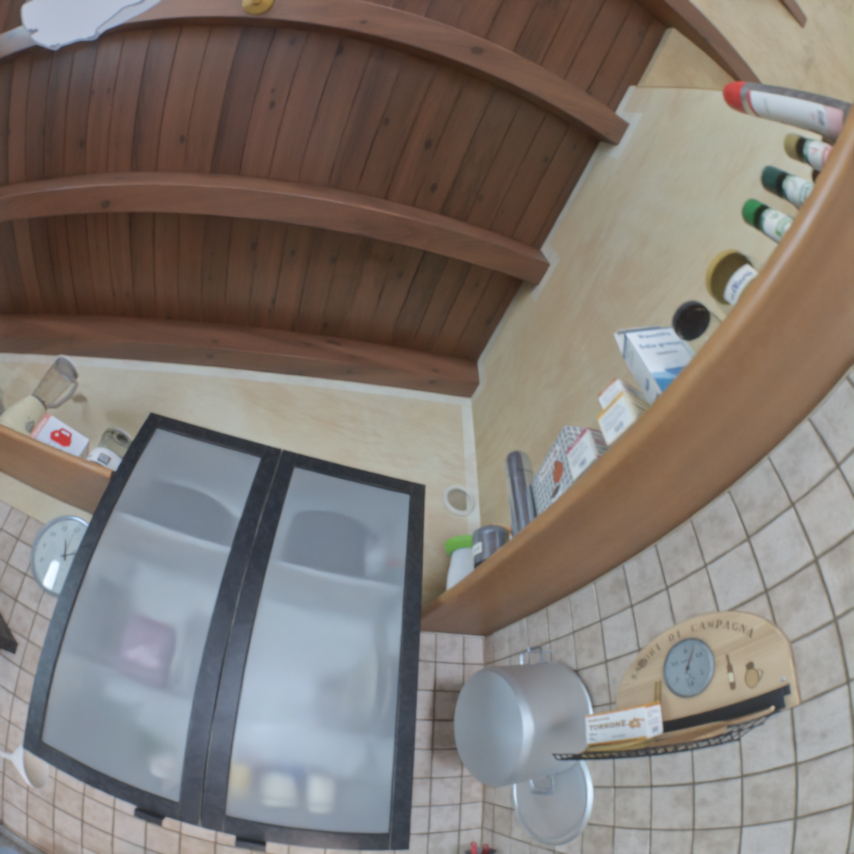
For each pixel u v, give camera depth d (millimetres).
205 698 593
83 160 851
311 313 1754
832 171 155
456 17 770
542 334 1472
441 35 732
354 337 1915
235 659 676
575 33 797
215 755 517
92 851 295
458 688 1099
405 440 1766
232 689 630
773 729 270
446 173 1314
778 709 260
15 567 753
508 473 956
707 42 592
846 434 319
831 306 264
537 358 1471
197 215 1240
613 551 722
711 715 376
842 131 116
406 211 1330
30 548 822
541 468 858
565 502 598
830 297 256
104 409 1288
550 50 876
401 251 1581
